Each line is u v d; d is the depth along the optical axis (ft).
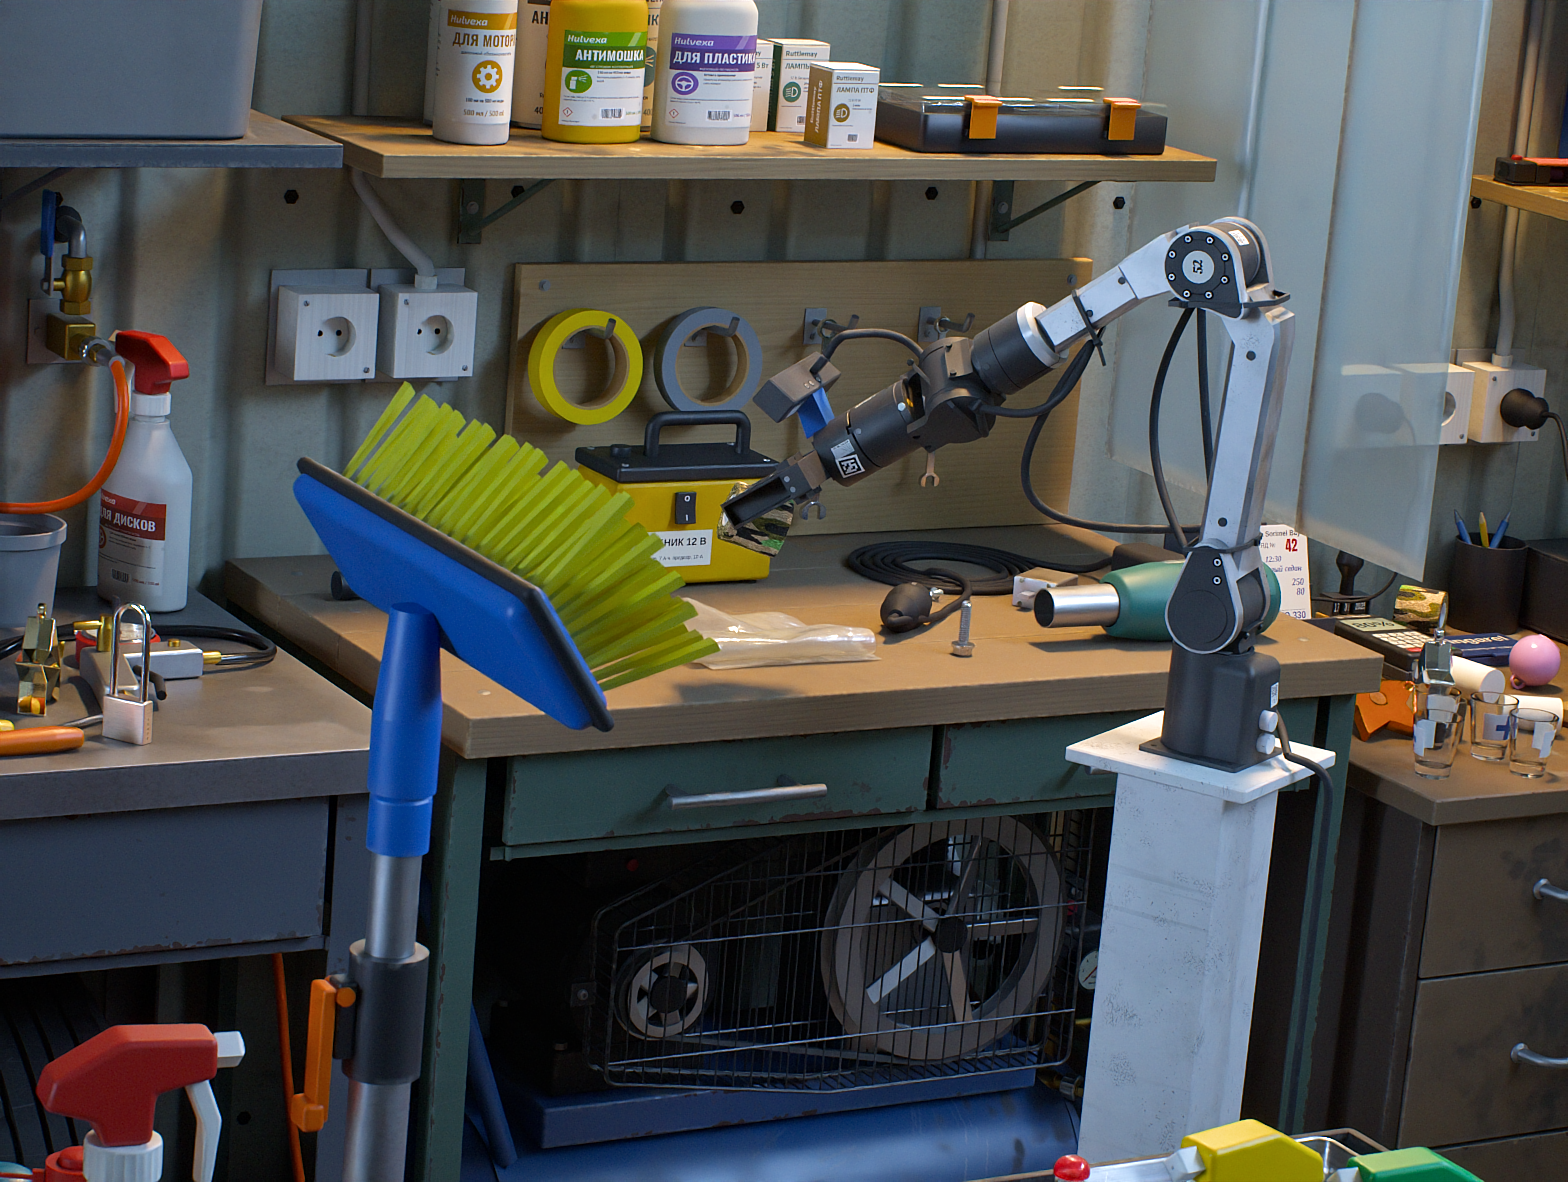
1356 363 14.295
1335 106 13.987
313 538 12.487
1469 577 14.515
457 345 12.375
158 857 10.569
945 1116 12.860
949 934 12.527
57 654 10.777
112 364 11.480
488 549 5.950
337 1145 11.081
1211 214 13.843
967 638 11.914
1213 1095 11.040
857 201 13.141
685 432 12.969
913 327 13.293
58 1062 5.944
